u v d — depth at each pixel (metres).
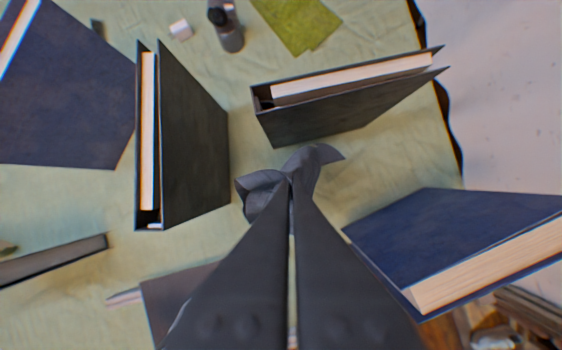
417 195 0.500
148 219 0.279
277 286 0.053
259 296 0.050
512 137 0.410
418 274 0.252
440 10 0.497
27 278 0.388
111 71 0.439
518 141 0.402
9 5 0.307
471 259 0.249
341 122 0.415
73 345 0.549
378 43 0.551
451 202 0.385
